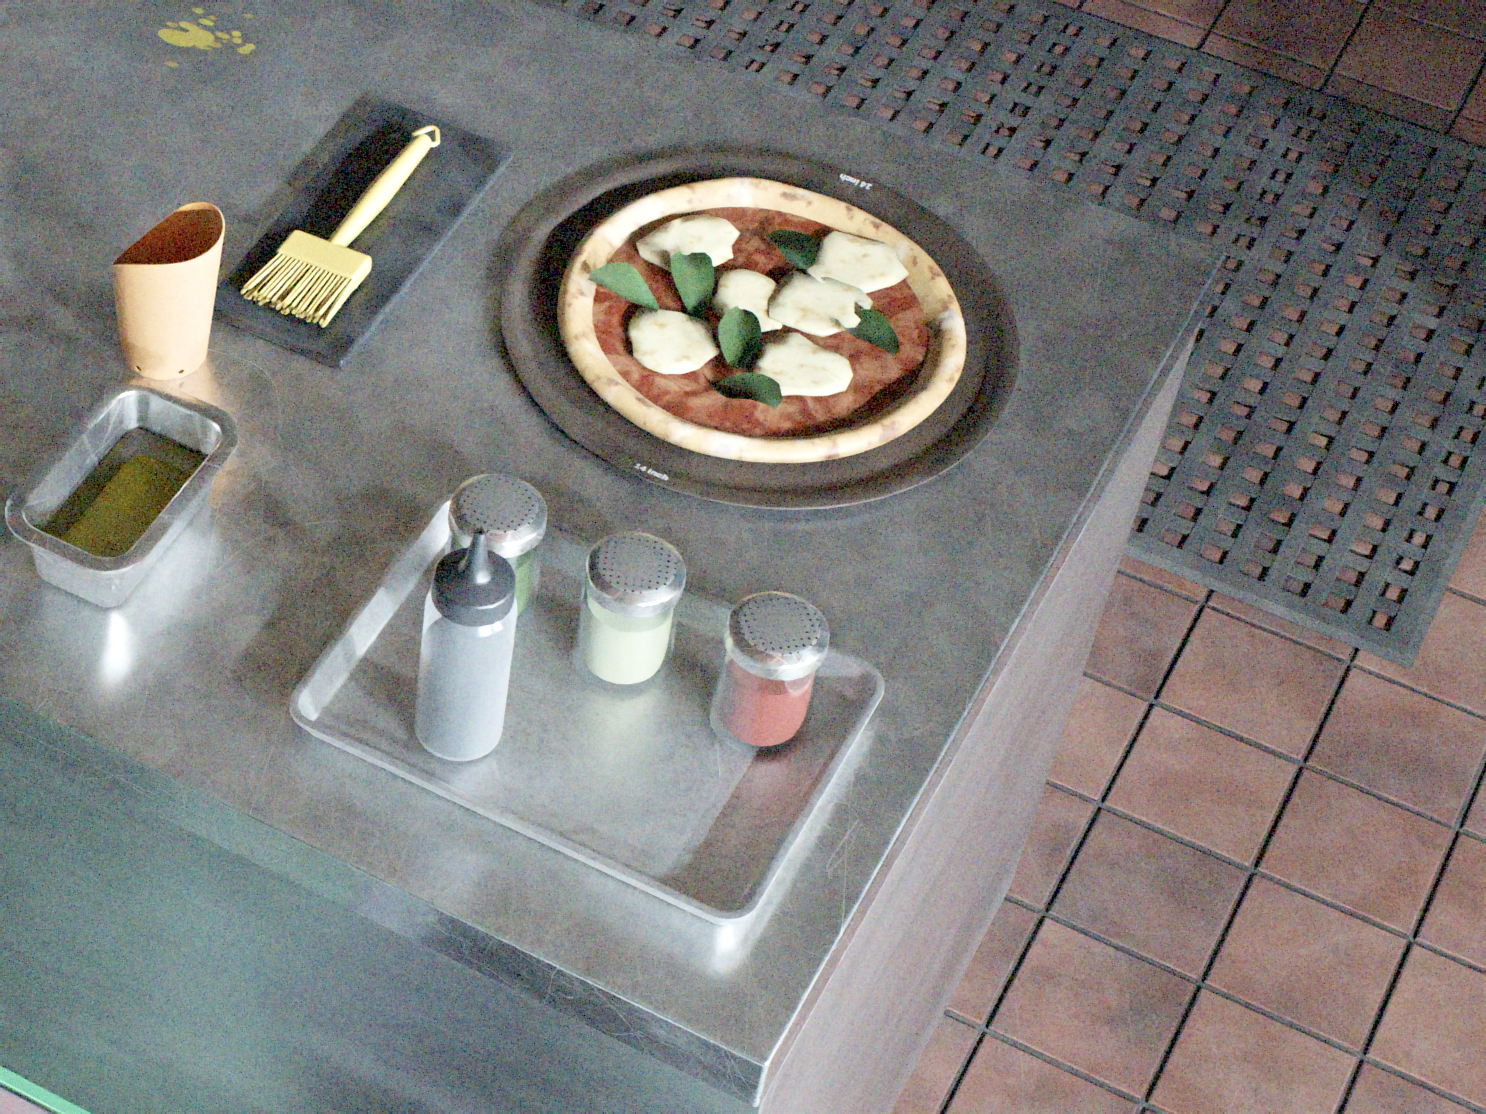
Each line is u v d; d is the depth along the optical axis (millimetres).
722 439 2200
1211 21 4011
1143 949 3044
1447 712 3240
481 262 2356
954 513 2180
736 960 1929
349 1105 2199
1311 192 3783
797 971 1923
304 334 2291
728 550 2158
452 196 2392
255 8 2564
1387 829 3139
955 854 2351
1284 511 3431
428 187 2399
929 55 3964
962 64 3952
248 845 2032
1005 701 2233
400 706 2065
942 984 2692
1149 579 3368
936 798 2094
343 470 2212
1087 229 2375
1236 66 3936
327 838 1995
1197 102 3898
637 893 1964
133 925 2200
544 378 2268
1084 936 3055
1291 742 3214
